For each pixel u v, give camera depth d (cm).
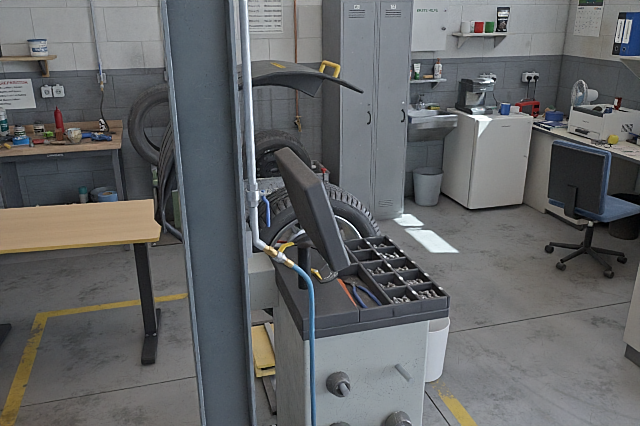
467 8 504.3
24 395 275.0
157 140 467.8
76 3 418.1
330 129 478.8
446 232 467.7
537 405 266.9
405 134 471.8
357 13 426.6
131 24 433.1
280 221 229.6
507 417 259.3
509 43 527.5
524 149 501.6
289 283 193.6
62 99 437.3
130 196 477.2
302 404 190.0
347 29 428.6
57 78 431.4
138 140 418.7
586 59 518.0
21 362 300.2
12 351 309.8
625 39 437.6
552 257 421.2
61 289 376.8
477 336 322.1
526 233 465.0
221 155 129.2
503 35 508.5
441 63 515.2
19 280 389.2
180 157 120.2
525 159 505.5
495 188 507.0
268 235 230.2
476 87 489.8
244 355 149.0
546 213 508.8
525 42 531.7
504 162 500.4
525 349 309.9
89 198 468.3
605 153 356.0
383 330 185.7
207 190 131.0
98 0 421.4
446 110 532.7
